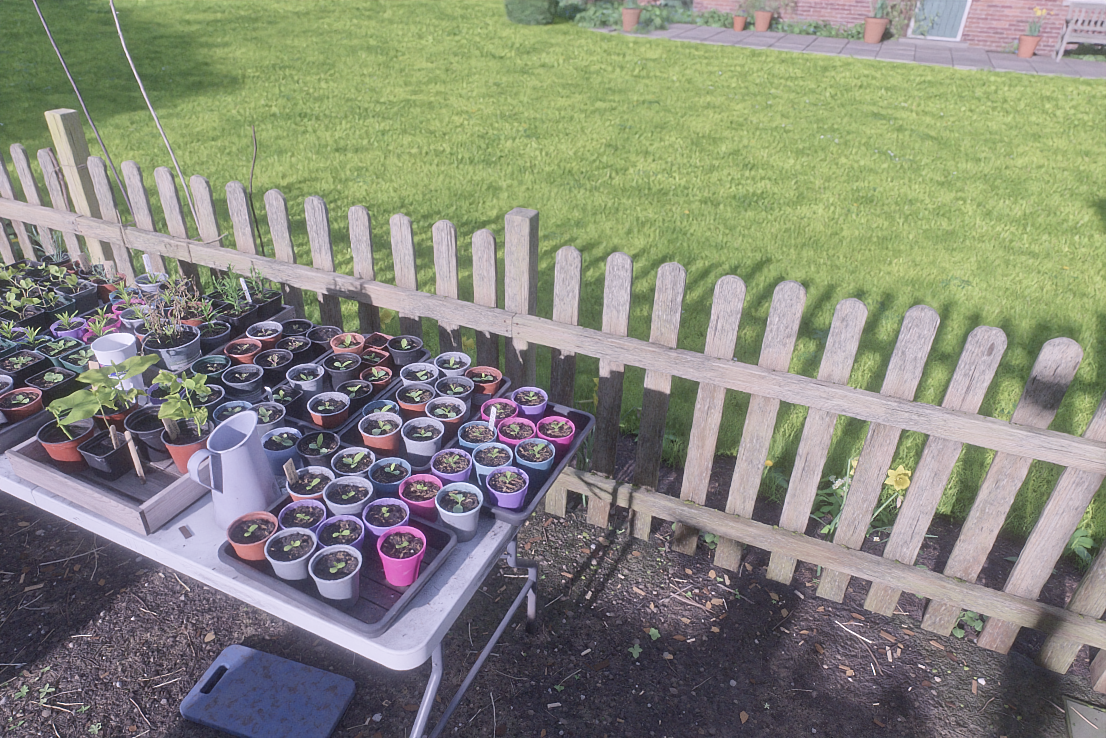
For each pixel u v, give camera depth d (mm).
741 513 2183
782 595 2242
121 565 2263
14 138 6111
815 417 1937
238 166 5884
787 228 5039
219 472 1323
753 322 3795
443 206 5231
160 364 1737
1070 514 1791
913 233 4943
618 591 2241
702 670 2006
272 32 11048
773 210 5277
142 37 9957
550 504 2481
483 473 1459
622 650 2057
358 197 5249
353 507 1319
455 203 5201
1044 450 1703
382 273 4165
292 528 1271
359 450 1500
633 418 2994
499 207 5214
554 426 1578
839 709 1920
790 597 2237
